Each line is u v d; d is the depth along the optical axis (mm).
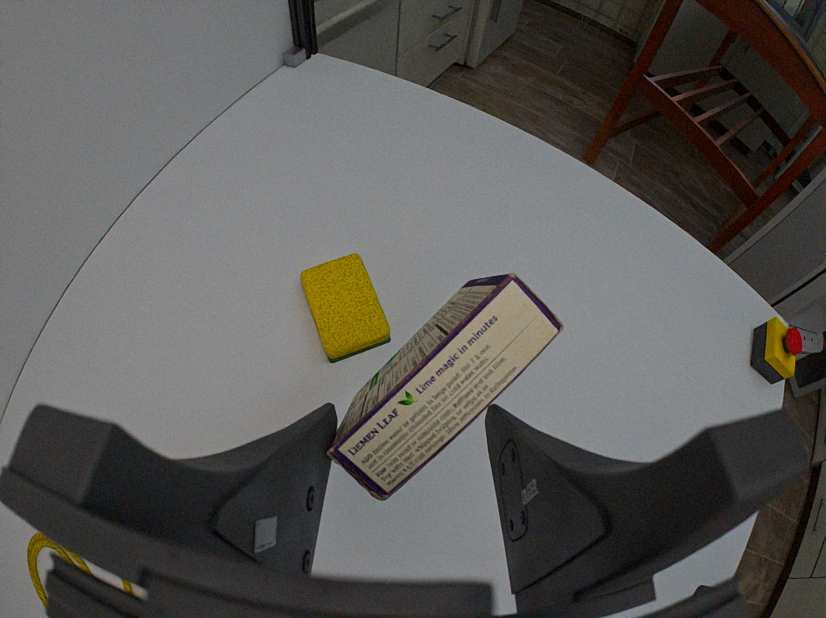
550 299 423
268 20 457
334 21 665
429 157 487
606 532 52
